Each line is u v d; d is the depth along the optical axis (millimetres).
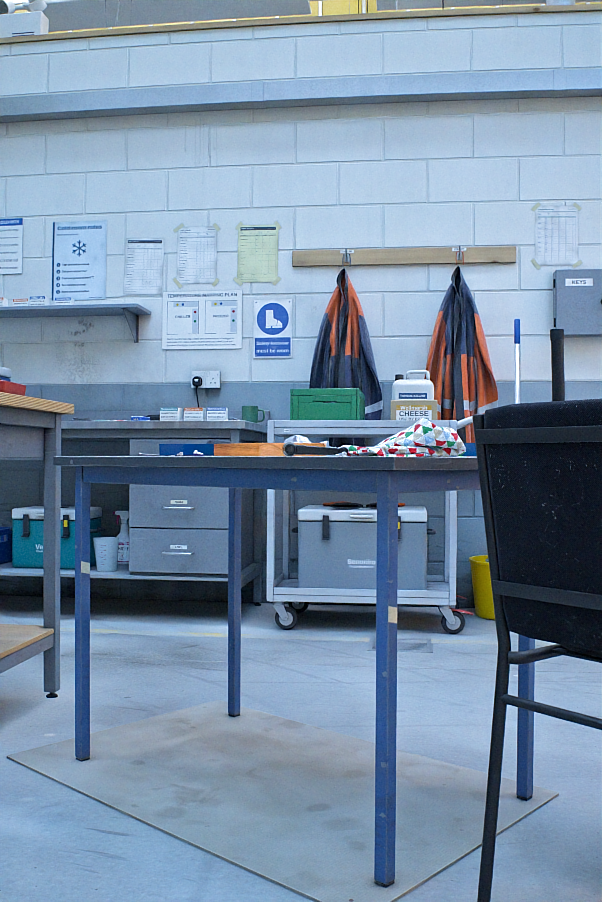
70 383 4521
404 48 4333
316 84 4283
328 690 2716
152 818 1708
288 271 4386
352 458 1441
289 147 4396
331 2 11589
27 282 4555
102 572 3895
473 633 3623
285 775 1956
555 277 4151
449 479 1580
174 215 4463
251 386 4401
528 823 1701
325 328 4261
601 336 4166
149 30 4483
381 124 4341
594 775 1963
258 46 4424
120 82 4510
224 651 3266
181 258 4452
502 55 4273
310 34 4392
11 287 4566
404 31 4337
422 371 3944
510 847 1593
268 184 4406
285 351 4378
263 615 4034
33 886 1429
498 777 1351
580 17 4229
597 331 4111
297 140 4391
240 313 4408
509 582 1326
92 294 4508
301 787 1883
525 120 4255
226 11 8992
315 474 1549
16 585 4537
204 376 4387
